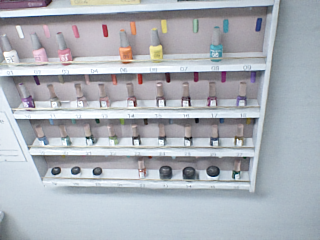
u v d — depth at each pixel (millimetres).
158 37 795
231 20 786
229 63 793
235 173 1047
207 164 1083
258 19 775
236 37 811
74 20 823
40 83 948
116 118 1001
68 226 1397
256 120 919
